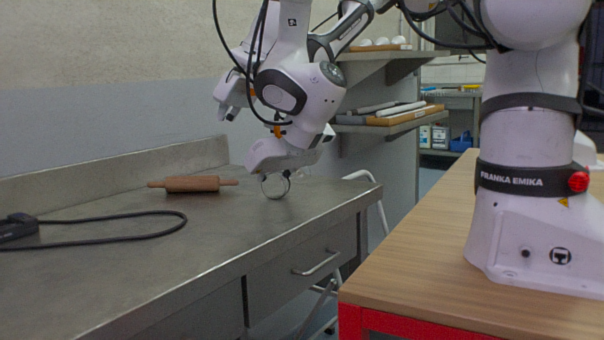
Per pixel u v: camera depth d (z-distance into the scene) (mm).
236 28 1531
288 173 1121
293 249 957
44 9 1045
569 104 543
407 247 692
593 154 1092
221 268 749
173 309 677
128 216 1018
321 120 943
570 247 546
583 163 1100
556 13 461
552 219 552
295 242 908
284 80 893
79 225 972
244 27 1560
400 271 614
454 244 696
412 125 2026
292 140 981
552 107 543
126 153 1227
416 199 2941
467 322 500
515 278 562
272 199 1101
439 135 5113
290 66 907
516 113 557
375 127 1890
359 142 2065
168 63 1328
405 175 2768
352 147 2092
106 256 801
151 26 1271
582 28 594
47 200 1068
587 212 549
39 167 1070
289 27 946
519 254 567
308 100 916
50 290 683
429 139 5216
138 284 691
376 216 2508
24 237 913
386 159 2538
